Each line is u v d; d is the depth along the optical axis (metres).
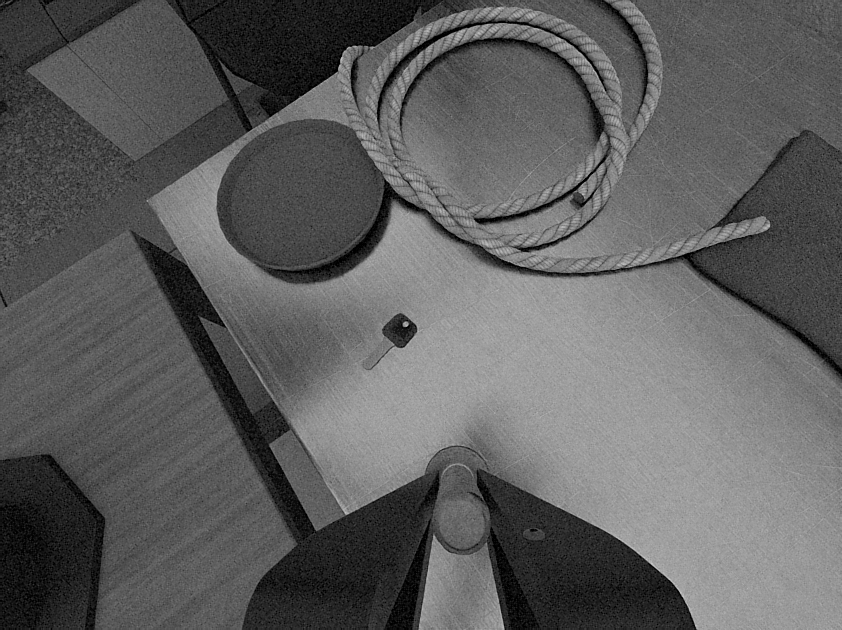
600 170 0.321
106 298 0.406
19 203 1.508
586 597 0.060
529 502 0.100
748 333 0.288
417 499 0.105
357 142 0.350
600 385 0.287
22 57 1.106
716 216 0.314
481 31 0.374
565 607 0.059
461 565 0.263
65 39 1.130
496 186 0.339
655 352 0.290
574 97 0.356
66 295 0.411
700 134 0.335
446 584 0.261
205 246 0.348
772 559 0.249
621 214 0.322
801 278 0.287
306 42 0.586
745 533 0.254
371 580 0.065
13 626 0.302
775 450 0.265
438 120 0.363
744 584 0.247
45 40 1.116
